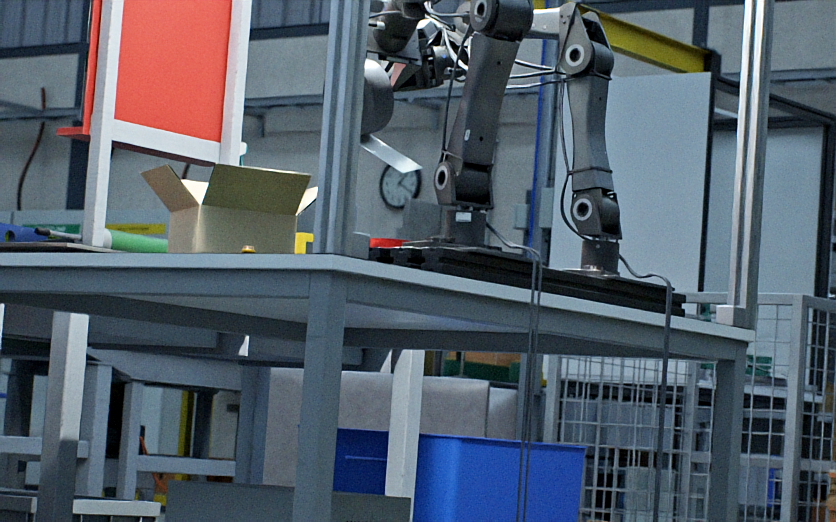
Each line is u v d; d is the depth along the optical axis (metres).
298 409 6.244
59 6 16.843
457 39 3.990
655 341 3.763
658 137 7.670
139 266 3.303
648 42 11.068
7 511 4.375
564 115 7.932
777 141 8.419
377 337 4.484
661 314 3.759
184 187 3.926
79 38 16.669
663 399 3.658
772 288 8.362
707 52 11.451
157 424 14.845
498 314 3.403
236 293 3.191
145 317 4.127
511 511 5.377
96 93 4.245
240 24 4.532
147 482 7.437
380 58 3.763
